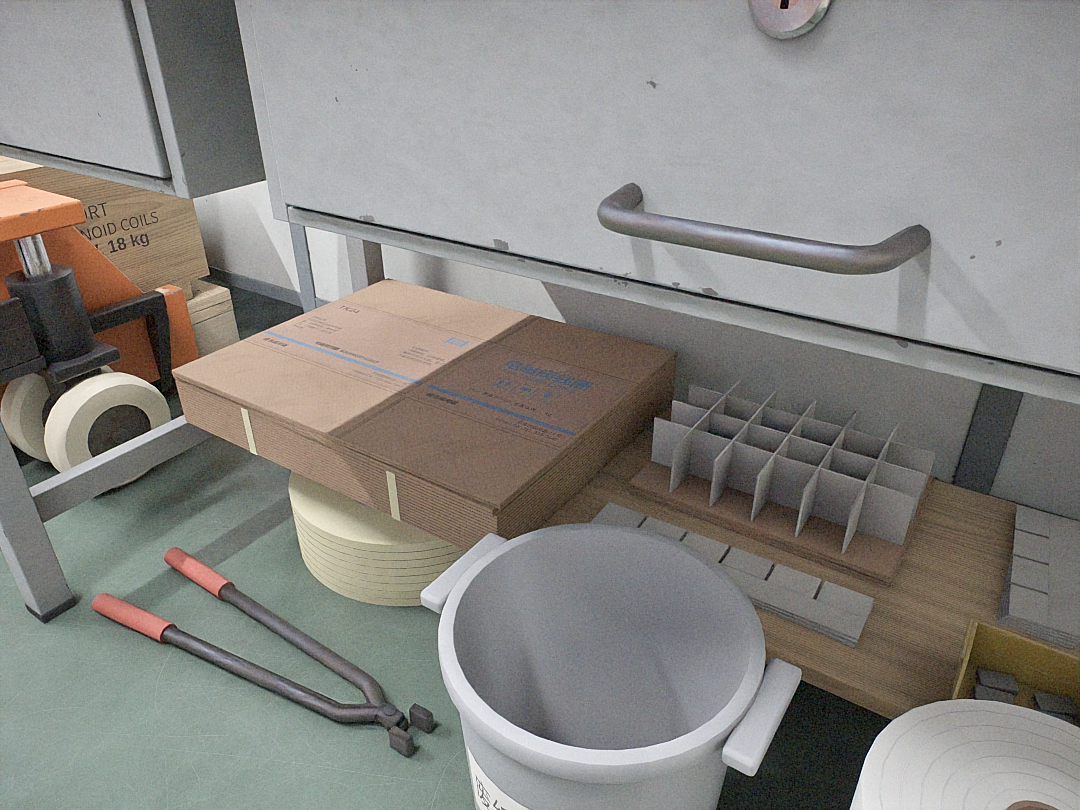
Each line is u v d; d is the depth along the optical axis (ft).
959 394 2.971
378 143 1.042
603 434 2.982
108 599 3.181
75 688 2.889
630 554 2.133
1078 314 0.670
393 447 2.730
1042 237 0.662
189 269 4.921
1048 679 2.075
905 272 0.735
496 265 1.032
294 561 3.496
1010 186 0.659
